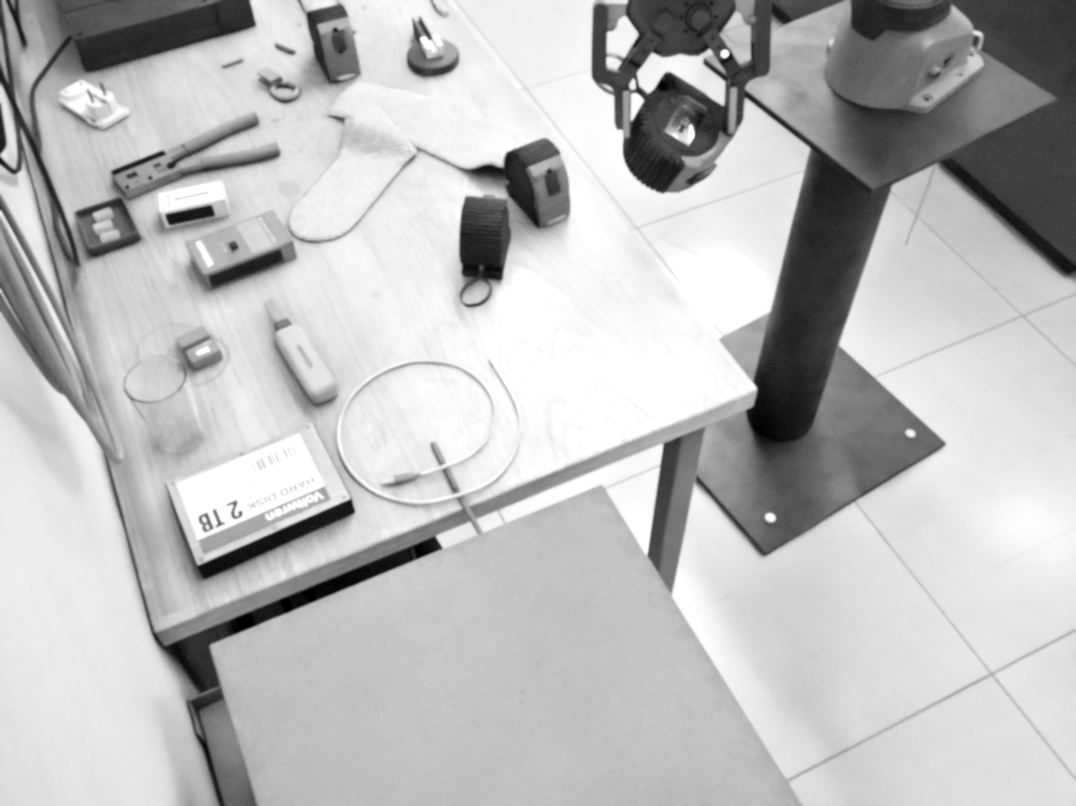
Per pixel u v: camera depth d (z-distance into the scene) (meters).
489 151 1.253
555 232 1.198
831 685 1.691
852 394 2.049
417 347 1.090
